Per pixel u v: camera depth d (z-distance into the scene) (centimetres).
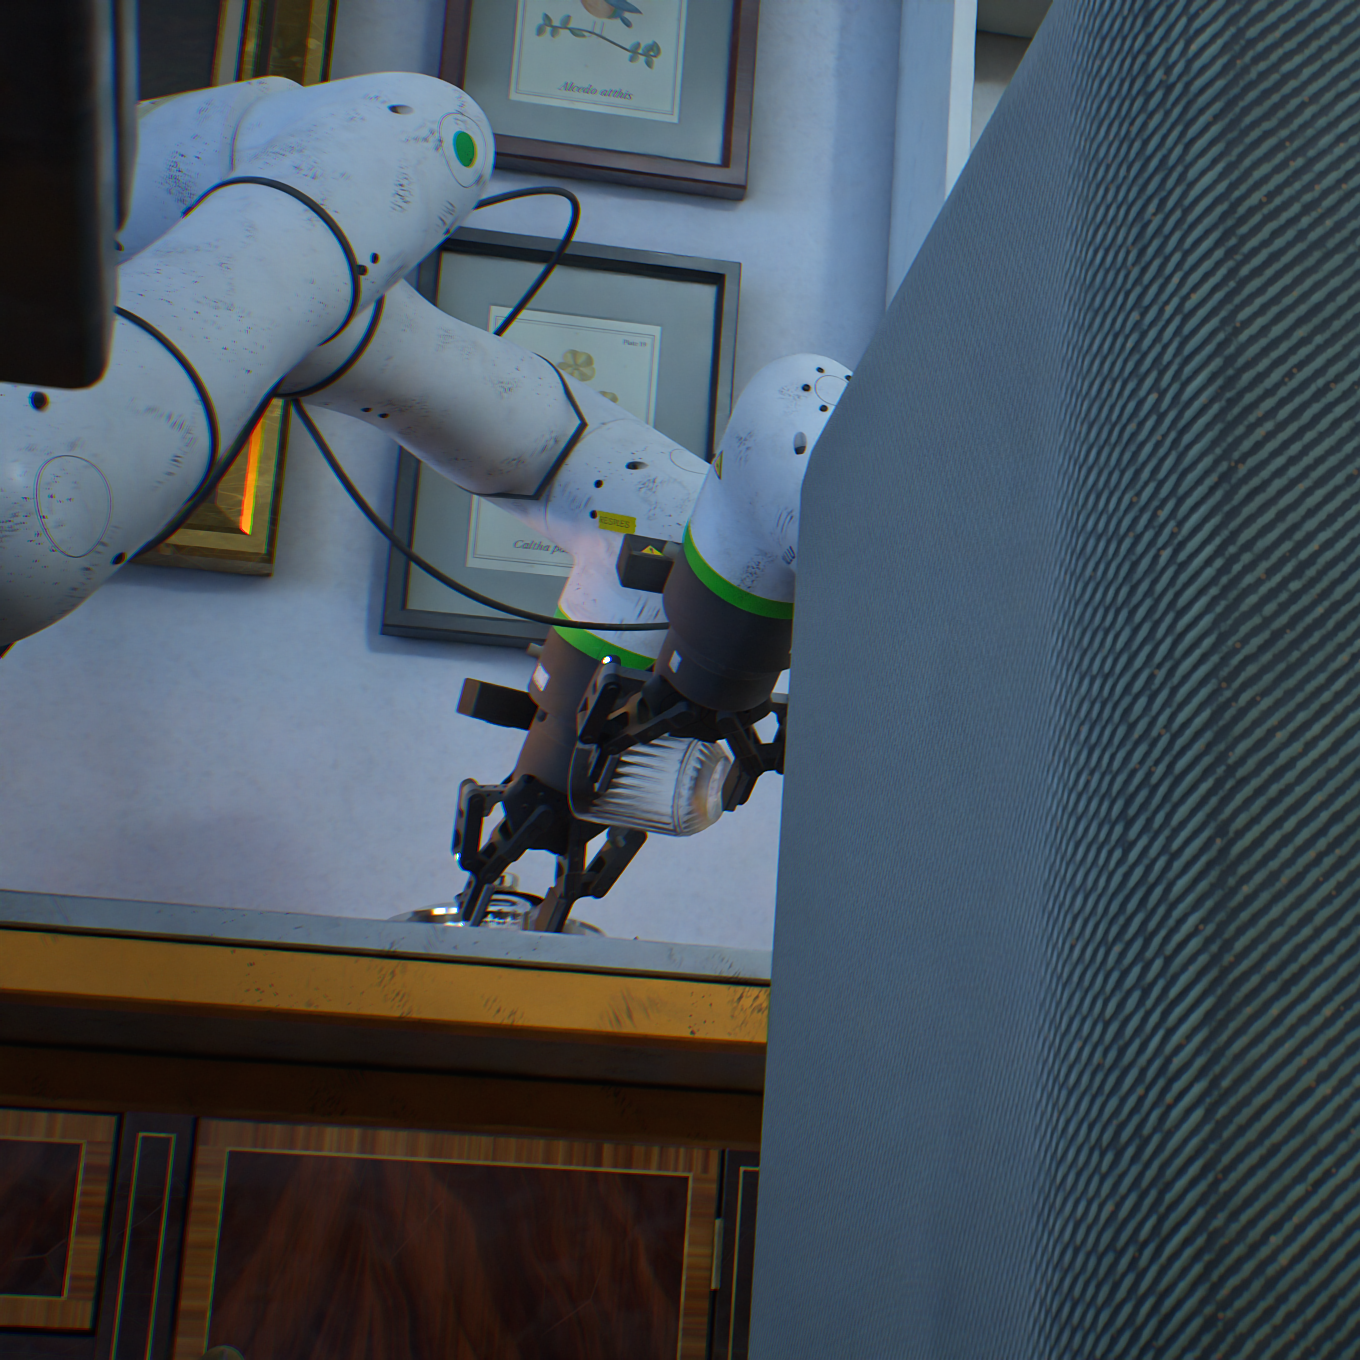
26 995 151.4
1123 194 91.4
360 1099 183.3
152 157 193.5
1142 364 89.4
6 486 155.7
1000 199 102.7
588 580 229.1
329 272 180.5
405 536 279.1
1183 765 85.5
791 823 128.8
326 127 186.4
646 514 227.3
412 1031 174.6
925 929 101.5
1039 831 88.4
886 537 115.5
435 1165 215.3
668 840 281.3
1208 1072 83.0
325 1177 213.2
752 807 284.2
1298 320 90.0
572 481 230.4
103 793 269.2
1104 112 92.7
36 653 271.0
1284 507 88.2
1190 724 85.9
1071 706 87.6
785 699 218.0
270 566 275.1
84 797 268.7
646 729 215.5
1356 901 85.4
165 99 196.9
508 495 231.5
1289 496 88.4
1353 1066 84.1
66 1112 209.9
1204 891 84.5
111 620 273.5
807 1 308.9
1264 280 90.1
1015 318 98.6
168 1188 210.2
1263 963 84.2
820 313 299.8
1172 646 86.5
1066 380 91.5
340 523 281.5
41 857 266.3
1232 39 92.2
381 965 156.0
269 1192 211.9
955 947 97.0
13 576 156.0
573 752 231.6
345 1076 183.5
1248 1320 81.3
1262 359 89.4
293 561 279.3
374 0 296.6
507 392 226.5
